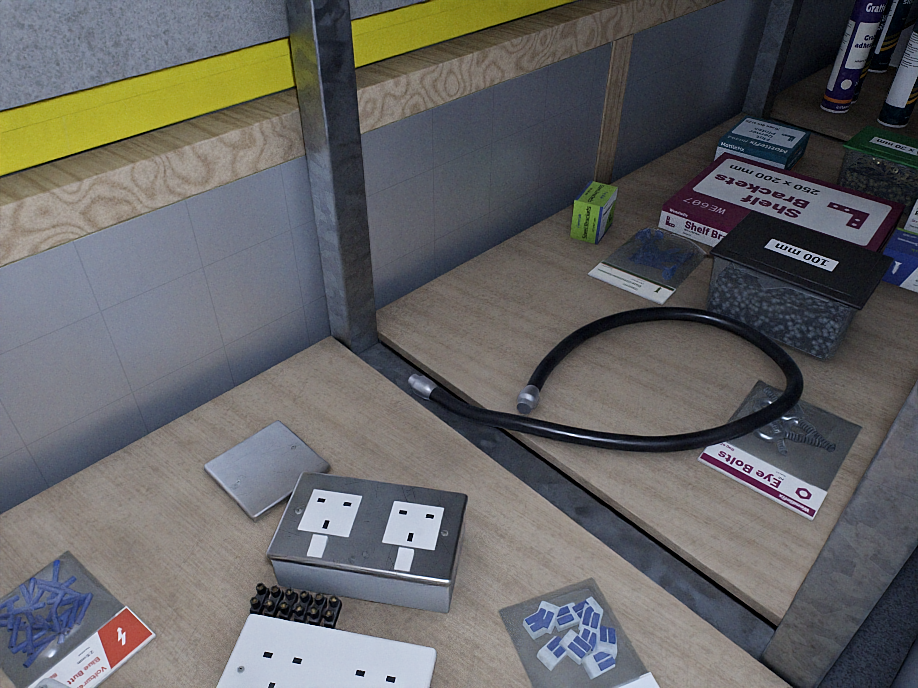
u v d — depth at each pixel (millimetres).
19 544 621
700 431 701
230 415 739
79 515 644
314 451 692
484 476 681
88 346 655
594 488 676
